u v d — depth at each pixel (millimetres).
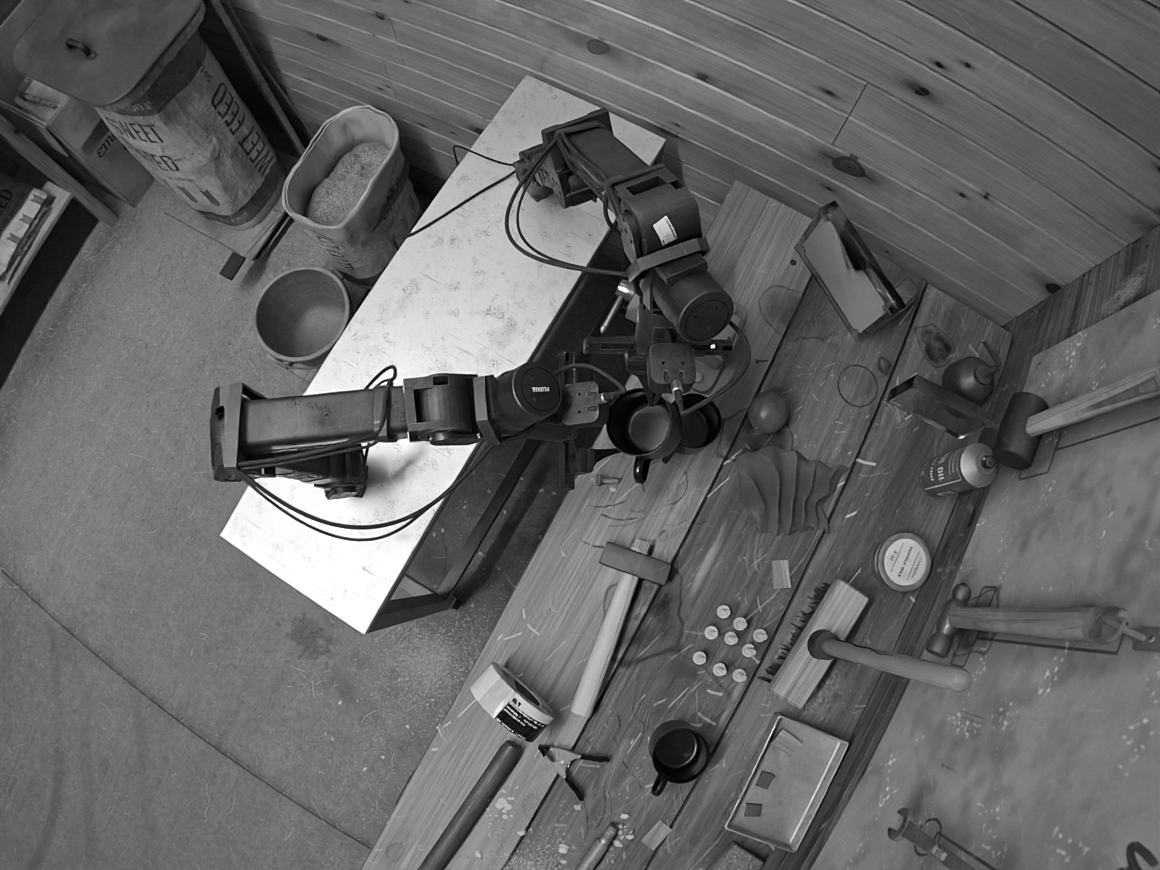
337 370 1188
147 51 1325
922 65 858
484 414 769
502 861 1025
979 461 989
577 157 768
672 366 739
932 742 813
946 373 1175
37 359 2116
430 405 765
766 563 1125
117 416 2078
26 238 1884
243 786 1857
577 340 2137
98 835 1799
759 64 1026
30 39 1345
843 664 1092
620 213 743
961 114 893
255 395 777
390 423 754
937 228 1152
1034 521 848
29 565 1973
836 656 942
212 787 1852
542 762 1060
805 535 1134
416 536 1134
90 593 1962
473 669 1088
